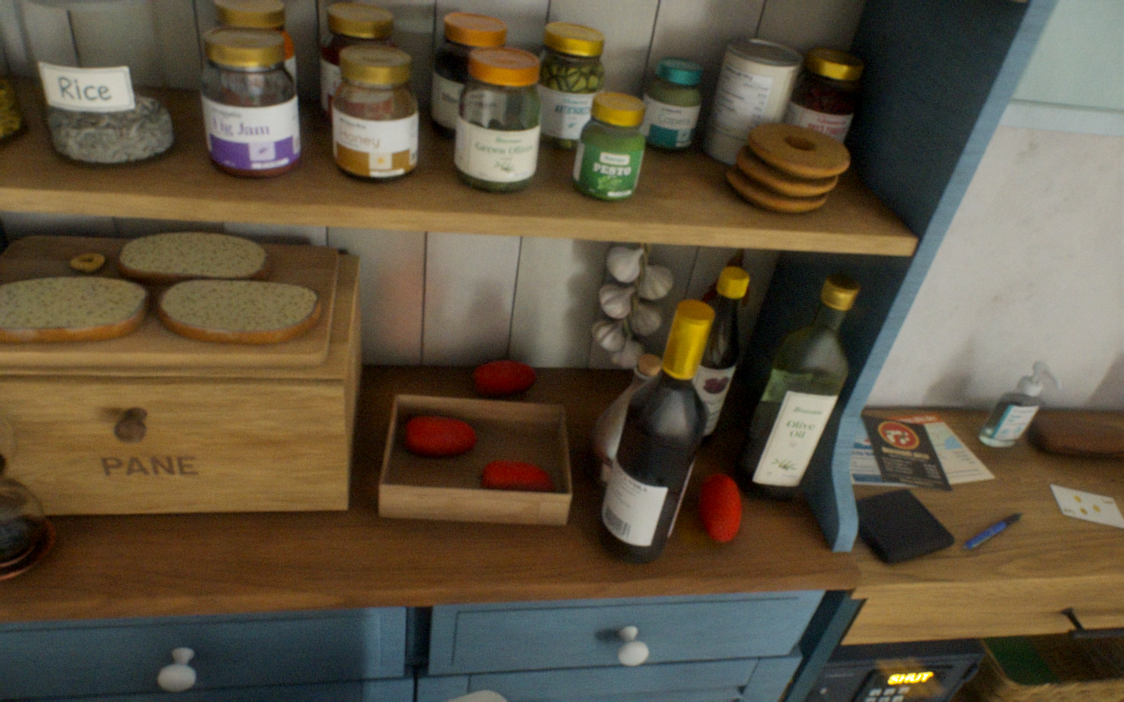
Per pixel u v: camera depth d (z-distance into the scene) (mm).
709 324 670
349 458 823
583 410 1009
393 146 658
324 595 747
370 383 995
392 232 916
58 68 581
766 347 1046
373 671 856
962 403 1267
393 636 823
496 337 1029
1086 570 1012
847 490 873
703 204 732
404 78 640
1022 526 1061
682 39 829
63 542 752
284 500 799
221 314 733
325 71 726
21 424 698
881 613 994
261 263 810
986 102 657
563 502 828
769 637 924
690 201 733
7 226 847
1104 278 1149
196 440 736
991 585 980
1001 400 1176
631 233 689
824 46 856
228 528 790
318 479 788
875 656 1192
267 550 775
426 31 788
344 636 807
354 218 643
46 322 690
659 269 958
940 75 714
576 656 890
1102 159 1023
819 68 795
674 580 814
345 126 647
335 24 702
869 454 1137
